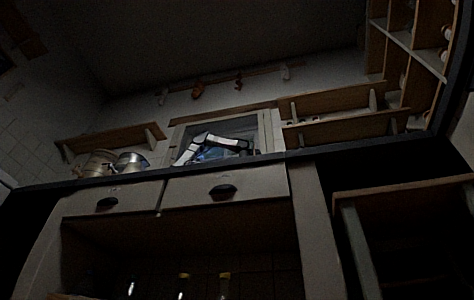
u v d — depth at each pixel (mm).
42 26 2128
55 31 2286
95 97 2768
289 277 1046
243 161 943
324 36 2412
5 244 1441
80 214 970
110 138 2051
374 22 1571
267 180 865
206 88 2538
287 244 1059
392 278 930
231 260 1168
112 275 1198
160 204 933
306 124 1445
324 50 2524
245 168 933
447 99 691
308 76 2219
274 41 2475
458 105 688
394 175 970
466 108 627
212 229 959
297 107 1757
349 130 1467
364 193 654
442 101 720
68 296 758
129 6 2227
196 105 2335
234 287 1071
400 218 755
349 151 869
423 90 1382
